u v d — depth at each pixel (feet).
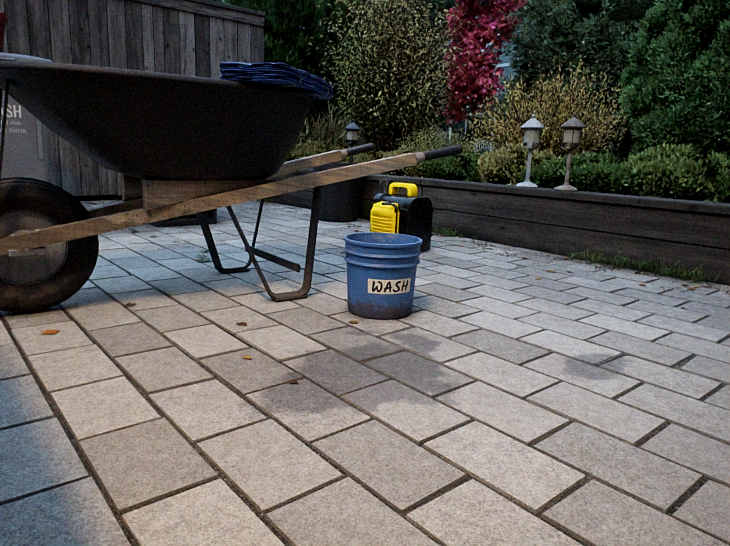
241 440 3.173
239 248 9.155
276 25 20.624
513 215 10.448
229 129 5.308
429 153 6.826
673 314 6.161
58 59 14.152
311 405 3.641
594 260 9.061
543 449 3.208
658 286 7.531
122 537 2.353
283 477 2.832
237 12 16.903
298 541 2.371
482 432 3.369
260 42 17.629
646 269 8.499
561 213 9.679
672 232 8.307
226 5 16.597
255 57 17.613
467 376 4.254
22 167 9.742
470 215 11.243
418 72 19.907
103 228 5.276
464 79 19.844
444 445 3.199
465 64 19.009
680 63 13.399
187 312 5.558
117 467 2.858
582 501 2.727
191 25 16.139
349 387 3.944
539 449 3.213
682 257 8.237
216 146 5.346
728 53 12.552
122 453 2.988
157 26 15.547
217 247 9.161
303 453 3.060
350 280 5.639
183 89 4.858
